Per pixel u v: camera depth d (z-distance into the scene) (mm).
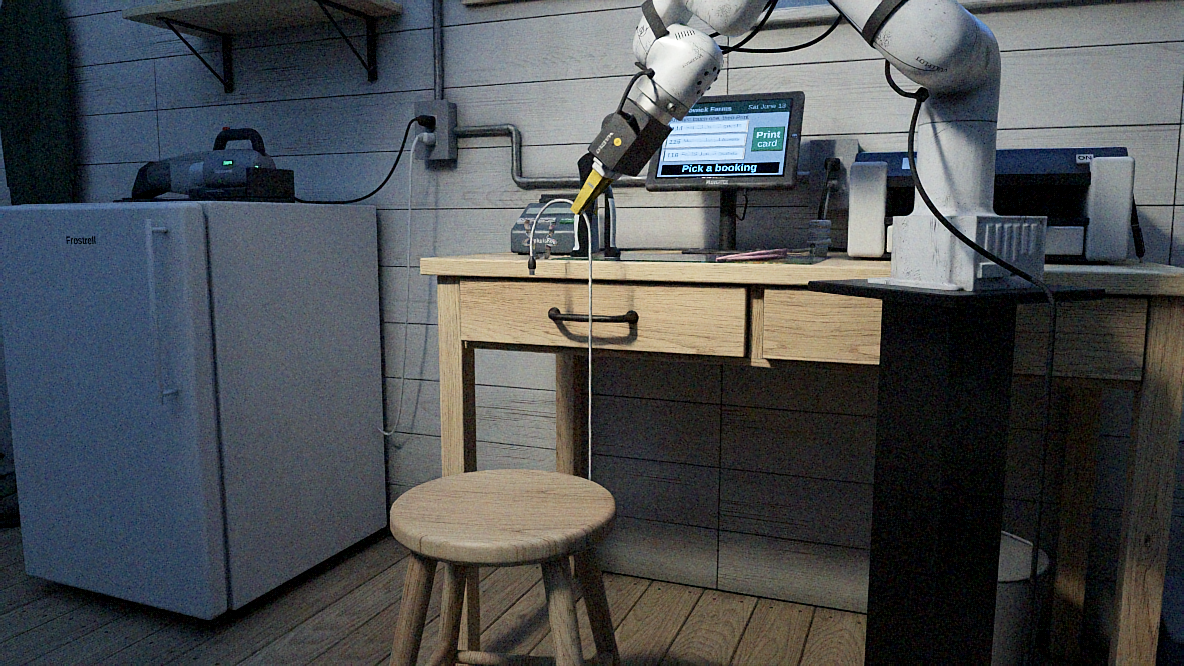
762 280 1160
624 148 1087
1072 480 1487
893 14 794
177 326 1533
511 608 1752
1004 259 839
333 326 1896
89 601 1772
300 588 1844
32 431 1727
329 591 1830
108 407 1629
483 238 1951
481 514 1036
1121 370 1019
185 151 2264
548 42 1832
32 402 1716
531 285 1308
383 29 1984
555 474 1193
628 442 1876
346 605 1764
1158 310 1003
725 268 1177
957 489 891
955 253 840
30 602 1766
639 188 1794
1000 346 892
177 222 1502
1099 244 1152
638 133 1078
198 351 1542
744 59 1679
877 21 804
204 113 2223
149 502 1618
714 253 1521
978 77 844
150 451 1600
